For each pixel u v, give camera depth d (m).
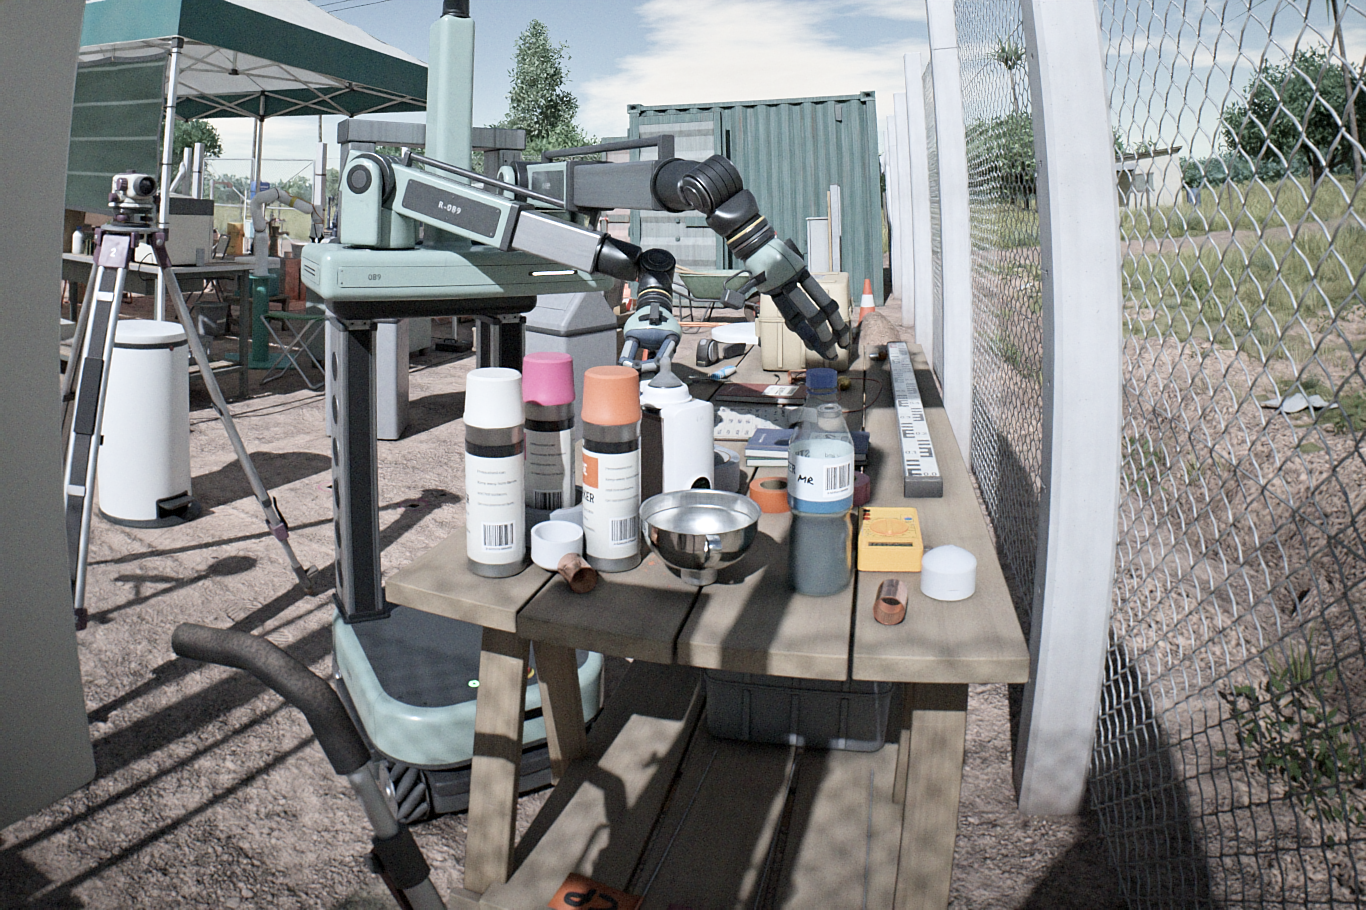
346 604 1.375
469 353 5.816
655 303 1.164
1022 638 0.528
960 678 0.511
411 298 1.338
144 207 1.772
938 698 0.634
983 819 0.943
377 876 0.873
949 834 0.559
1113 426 1.063
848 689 0.911
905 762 0.761
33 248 0.181
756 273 0.906
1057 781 0.929
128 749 1.078
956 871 0.833
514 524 0.739
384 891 0.840
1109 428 1.064
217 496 2.531
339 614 1.387
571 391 0.875
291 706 1.335
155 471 2.242
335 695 0.460
